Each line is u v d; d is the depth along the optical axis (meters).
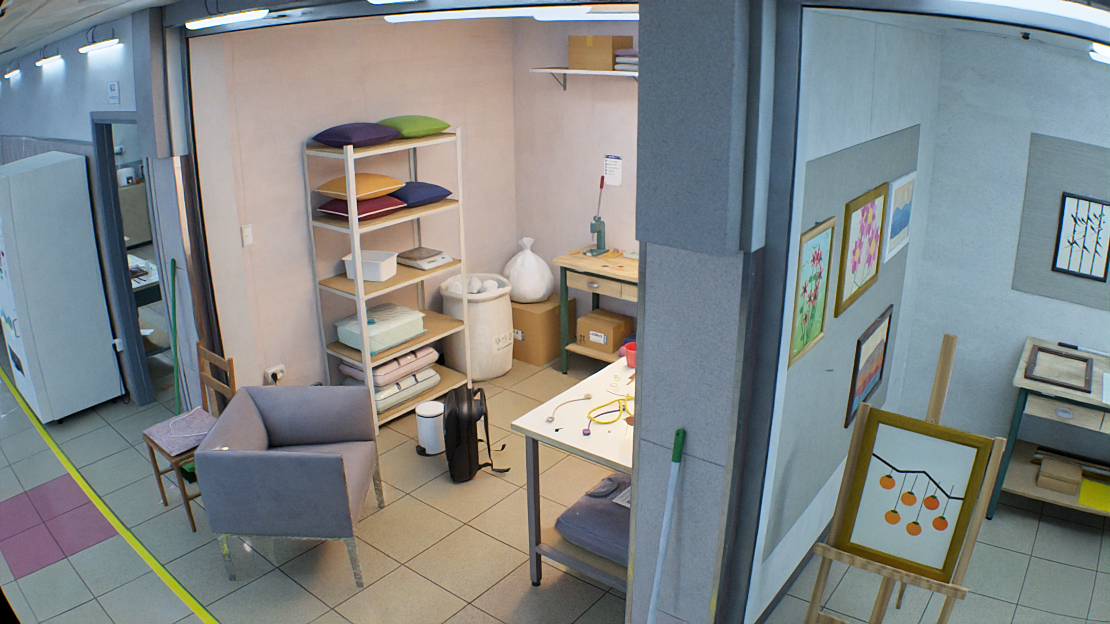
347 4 2.684
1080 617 2.847
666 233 1.938
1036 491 3.581
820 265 2.631
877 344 3.630
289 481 3.163
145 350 5.406
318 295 4.694
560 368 5.720
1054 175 3.669
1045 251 3.809
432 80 5.124
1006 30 2.649
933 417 2.457
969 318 4.200
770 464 2.379
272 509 3.207
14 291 4.202
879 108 2.992
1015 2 1.312
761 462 2.142
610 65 4.920
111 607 3.035
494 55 5.548
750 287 1.936
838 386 3.204
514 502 4.090
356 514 3.343
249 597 3.259
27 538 3.385
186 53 3.551
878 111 2.986
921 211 4.046
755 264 1.933
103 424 4.724
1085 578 3.120
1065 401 3.361
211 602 3.193
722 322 2.001
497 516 3.965
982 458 2.340
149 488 4.047
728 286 1.962
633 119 5.235
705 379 2.081
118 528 3.643
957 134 3.969
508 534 3.818
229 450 3.150
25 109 5.592
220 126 3.841
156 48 3.450
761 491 2.197
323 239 4.682
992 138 3.849
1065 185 3.642
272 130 4.220
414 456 4.528
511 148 5.916
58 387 4.592
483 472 4.372
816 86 2.347
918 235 4.086
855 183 2.838
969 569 3.373
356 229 4.309
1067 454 3.864
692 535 2.254
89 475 4.106
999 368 4.151
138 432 4.658
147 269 5.364
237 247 4.089
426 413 4.461
